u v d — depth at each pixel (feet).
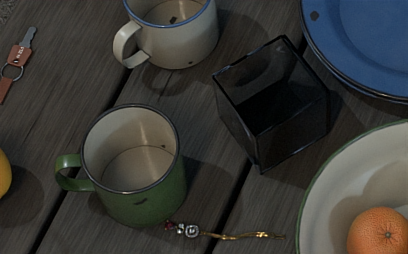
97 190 3.072
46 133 3.398
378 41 3.383
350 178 3.081
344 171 3.055
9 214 3.276
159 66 3.456
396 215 2.978
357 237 2.956
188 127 3.352
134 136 3.271
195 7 3.552
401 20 3.411
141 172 3.284
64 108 3.434
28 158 3.362
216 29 3.427
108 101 3.439
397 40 3.378
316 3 3.404
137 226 3.191
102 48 3.527
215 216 3.199
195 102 3.391
